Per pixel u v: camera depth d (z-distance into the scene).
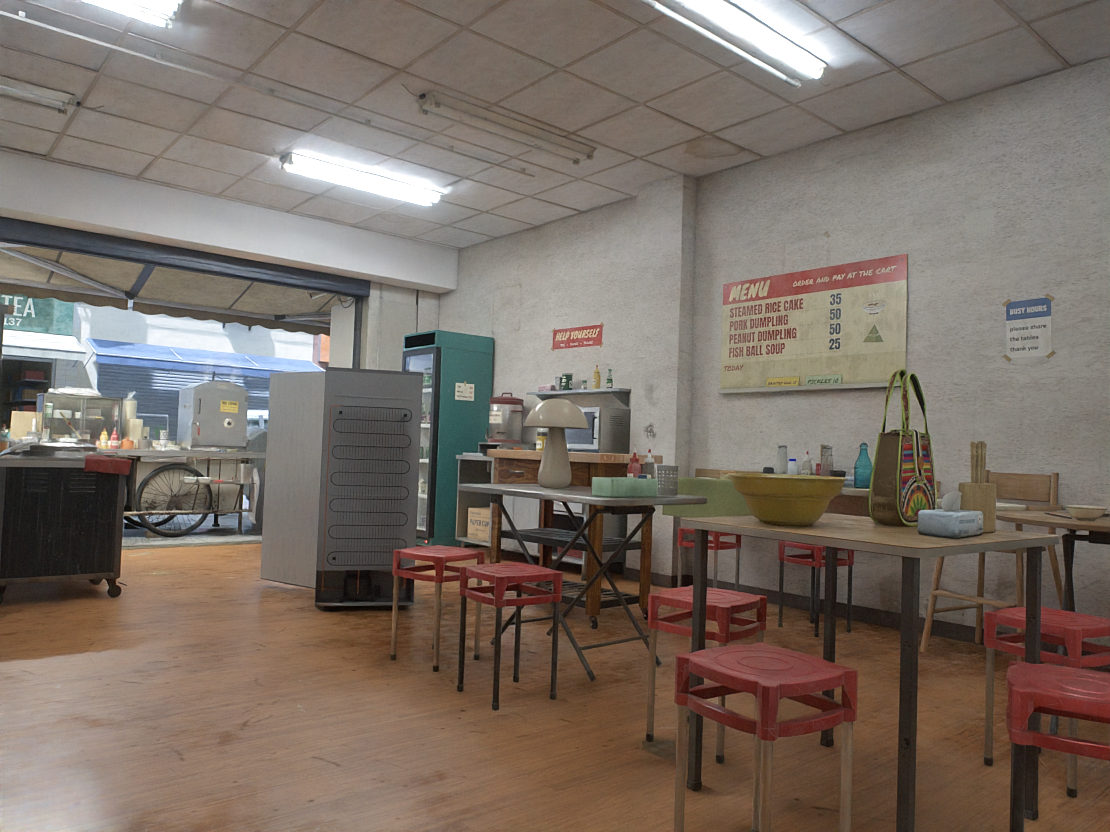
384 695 2.973
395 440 4.505
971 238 4.299
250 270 7.121
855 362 4.759
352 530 4.429
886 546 1.771
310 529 4.872
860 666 3.631
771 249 5.276
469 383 7.385
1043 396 3.991
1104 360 3.797
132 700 2.806
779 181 5.256
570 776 2.294
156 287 8.962
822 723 1.678
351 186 6.012
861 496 4.703
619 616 4.558
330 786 2.168
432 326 8.343
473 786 2.203
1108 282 3.801
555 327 6.929
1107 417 3.776
